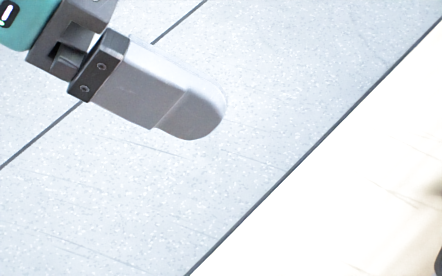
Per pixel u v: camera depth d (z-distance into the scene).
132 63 0.498
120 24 2.263
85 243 1.876
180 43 2.219
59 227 1.901
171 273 1.830
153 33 2.242
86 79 0.513
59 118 2.081
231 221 1.904
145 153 2.016
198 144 2.029
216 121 0.519
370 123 0.782
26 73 2.167
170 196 1.945
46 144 2.036
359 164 0.755
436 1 2.297
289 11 2.281
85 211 1.925
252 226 0.720
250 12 2.281
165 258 1.852
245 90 2.124
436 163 0.755
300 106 2.092
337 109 2.085
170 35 2.236
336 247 0.707
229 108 2.091
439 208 0.728
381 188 0.740
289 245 0.709
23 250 1.868
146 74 0.500
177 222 1.905
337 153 0.763
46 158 2.012
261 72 2.157
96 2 0.494
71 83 0.520
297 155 2.006
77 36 0.513
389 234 0.714
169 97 0.510
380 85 0.808
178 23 2.261
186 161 2.001
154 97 0.512
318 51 2.196
